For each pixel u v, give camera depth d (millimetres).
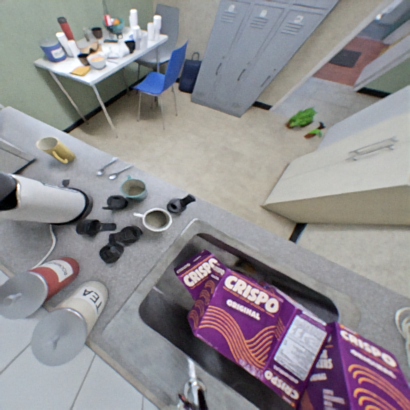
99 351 296
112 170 464
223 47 1234
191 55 1676
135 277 342
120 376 272
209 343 259
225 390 264
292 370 235
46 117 1417
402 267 623
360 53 2242
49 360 206
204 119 1760
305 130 1651
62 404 203
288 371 236
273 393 293
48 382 216
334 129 1536
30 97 1211
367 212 748
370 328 295
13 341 239
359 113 1388
